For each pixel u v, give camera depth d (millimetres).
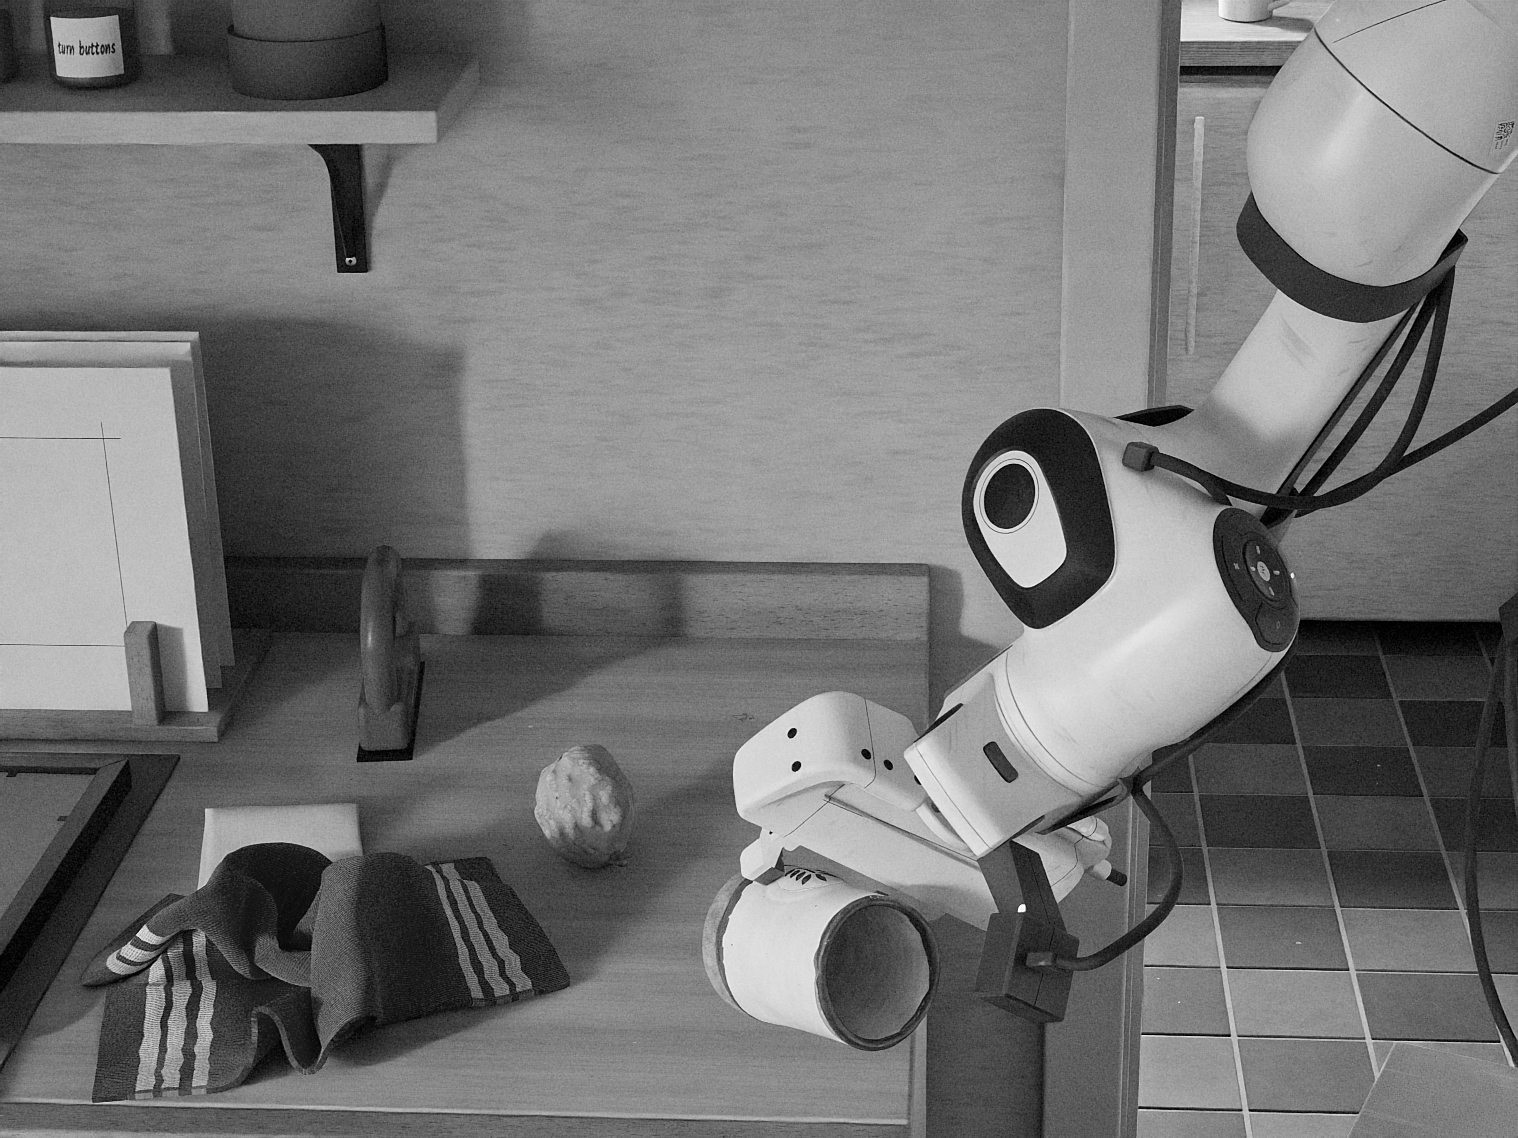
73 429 1895
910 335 2037
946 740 1367
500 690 2029
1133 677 1348
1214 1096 3144
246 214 2038
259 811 1828
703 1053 1585
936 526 2093
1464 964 3393
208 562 1979
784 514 2098
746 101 1980
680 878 1770
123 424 1891
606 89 1983
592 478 2098
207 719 1966
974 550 1412
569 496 2104
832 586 2087
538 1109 1537
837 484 2085
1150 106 1942
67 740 1967
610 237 2025
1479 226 3974
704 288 2035
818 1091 1548
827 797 1427
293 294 2059
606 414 2077
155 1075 1568
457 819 1848
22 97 1880
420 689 2024
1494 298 4013
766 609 2098
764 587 2092
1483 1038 3242
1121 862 2169
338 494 2117
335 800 1876
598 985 1654
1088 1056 2238
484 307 2052
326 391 2086
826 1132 1511
